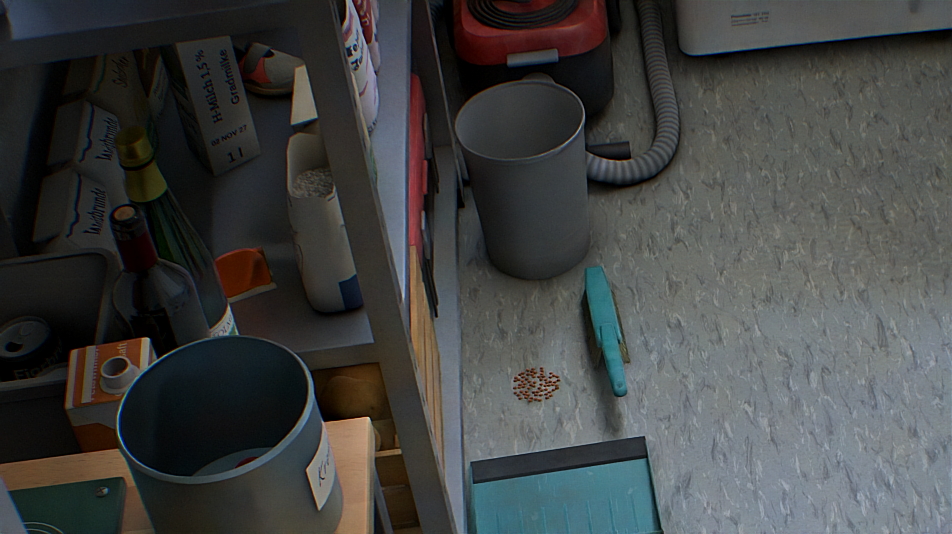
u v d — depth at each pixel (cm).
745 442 258.6
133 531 128.9
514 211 272.5
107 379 151.8
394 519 227.0
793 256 283.9
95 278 174.0
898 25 313.2
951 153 298.9
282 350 124.8
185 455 130.3
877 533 246.5
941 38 320.4
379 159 219.9
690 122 307.6
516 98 278.7
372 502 131.4
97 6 169.0
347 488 130.6
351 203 184.8
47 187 195.1
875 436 258.2
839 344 270.6
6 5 169.3
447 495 220.6
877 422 259.9
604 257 286.0
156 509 120.9
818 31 312.2
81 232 191.4
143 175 161.4
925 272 280.1
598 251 287.0
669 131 300.2
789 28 311.1
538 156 264.8
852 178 295.8
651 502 251.6
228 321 175.1
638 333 274.3
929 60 316.2
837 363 268.1
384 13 240.8
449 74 320.4
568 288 281.6
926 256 282.5
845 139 302.6
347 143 179.5
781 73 315.5
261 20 168.5
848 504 250.1
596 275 274.2
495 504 252.7
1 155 193.0
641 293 280.1
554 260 281.0
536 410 264.8
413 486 215.0
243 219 213.8
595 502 252.1
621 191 296.4
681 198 294.5
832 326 273.2
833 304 276.4
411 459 211.8
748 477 254.3
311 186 198.9
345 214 185.7
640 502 251.7
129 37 167.8
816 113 307.6
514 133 282.7
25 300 174.7
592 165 292.5
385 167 218.8
